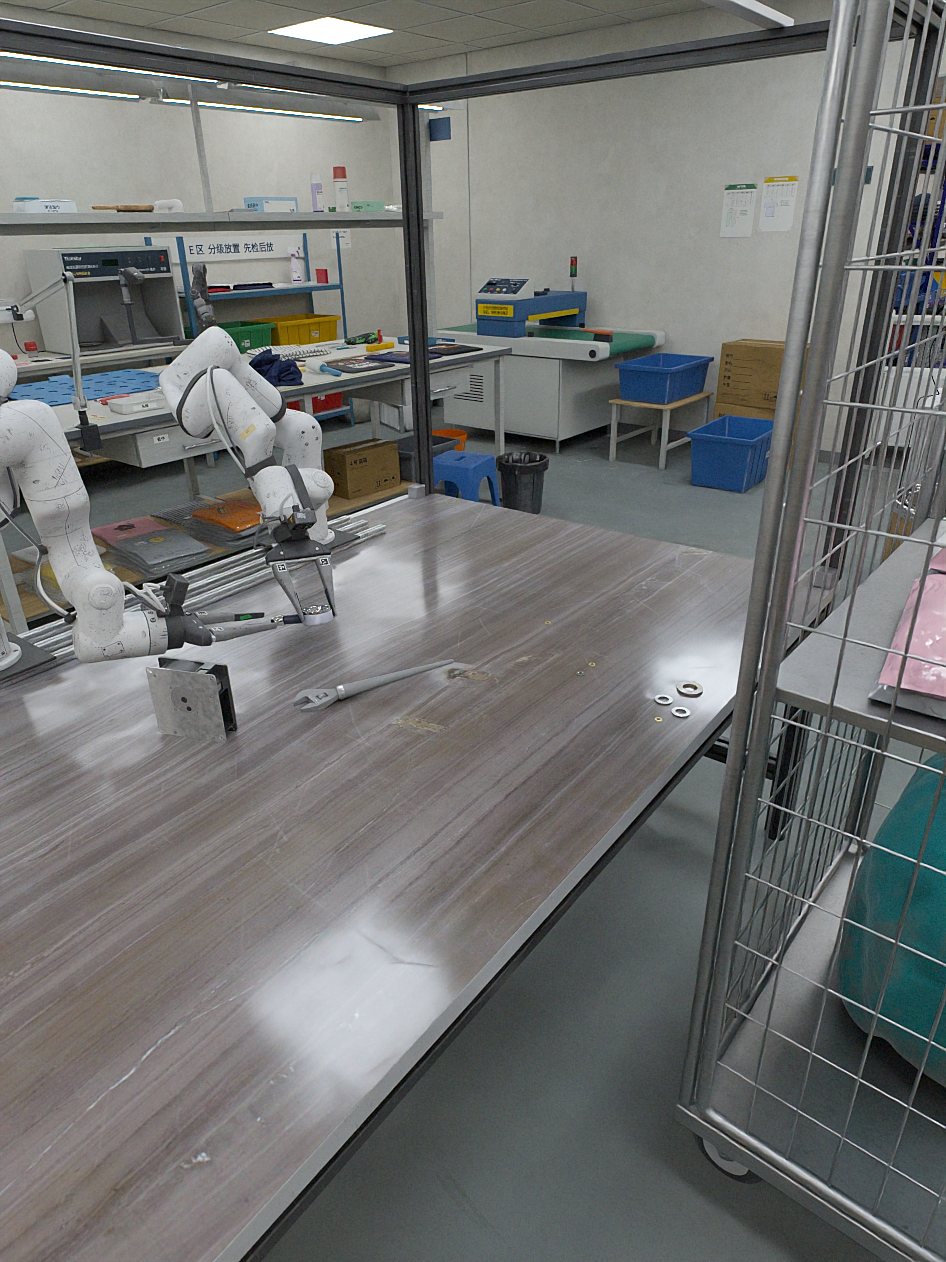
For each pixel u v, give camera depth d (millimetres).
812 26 1476
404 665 1513
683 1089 1280
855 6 679
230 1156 716
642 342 5568
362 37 5435
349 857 1053
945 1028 1228
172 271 5097
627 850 2102
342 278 6212
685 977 1745
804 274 768
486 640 1597
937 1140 1244
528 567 1934
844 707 916
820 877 1701
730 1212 1331
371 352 4371
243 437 1612
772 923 1443
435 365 4018
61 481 1214
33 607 3065
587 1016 1665
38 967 906
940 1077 1279
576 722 1328
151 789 1191
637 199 5581
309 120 6099
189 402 1604
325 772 1220
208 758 1259
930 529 1428
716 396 5376
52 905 989
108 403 3035
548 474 5287
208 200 3475
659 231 5561
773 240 5127
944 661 883
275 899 990
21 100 4671
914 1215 1151
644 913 1909
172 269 5093
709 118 5119
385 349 4468
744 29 4833
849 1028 1418
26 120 4716
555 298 5745
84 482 5345
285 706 1391
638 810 1160
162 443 3072
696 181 5297
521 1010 1681
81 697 1433
